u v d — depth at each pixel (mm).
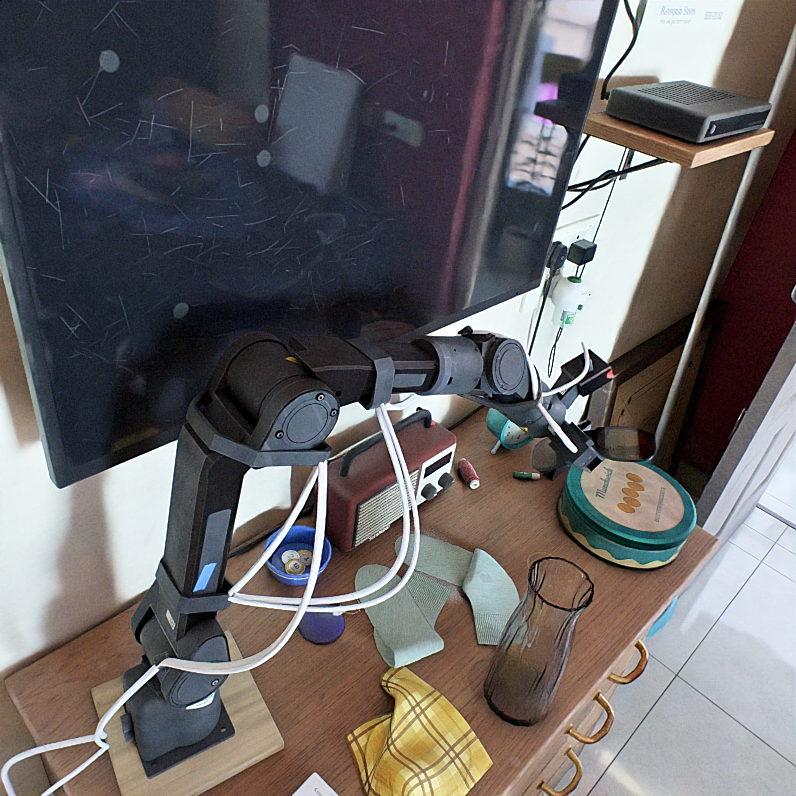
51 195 464
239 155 552
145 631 642
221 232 576
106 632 803
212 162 538
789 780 1606
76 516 722
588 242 1214
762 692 1786
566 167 925
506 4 687
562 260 1167
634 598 947
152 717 643
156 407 620
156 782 669
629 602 940
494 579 932
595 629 896
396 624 857
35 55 417
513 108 778
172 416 640
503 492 1086
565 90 834
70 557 744
